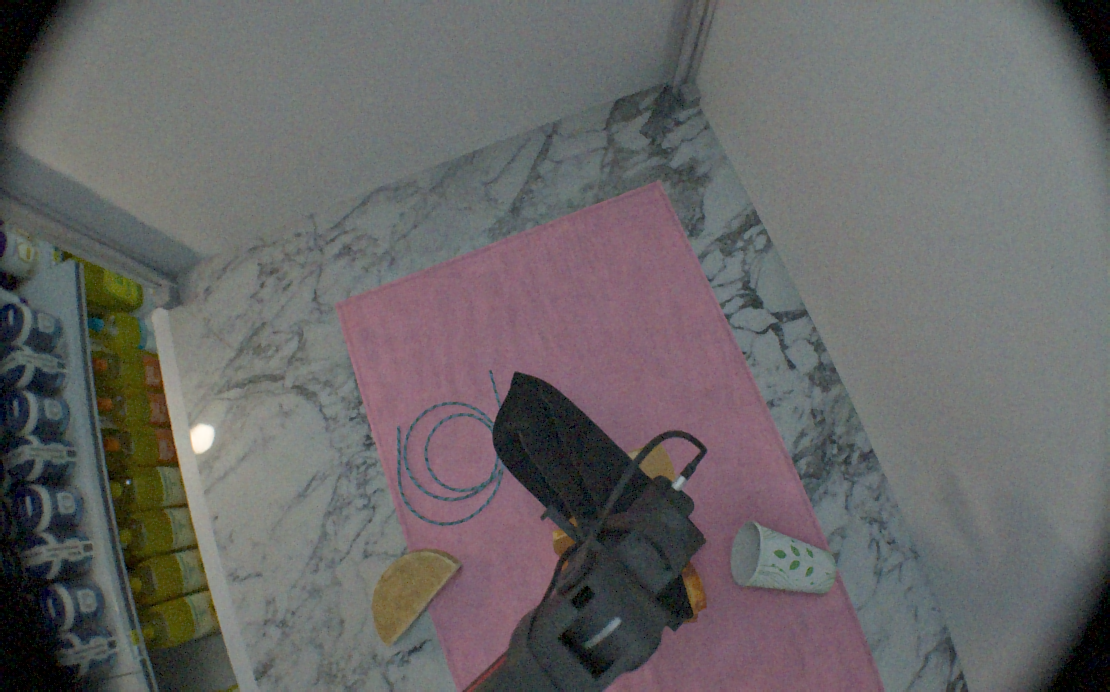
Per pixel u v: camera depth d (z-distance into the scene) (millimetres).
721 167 785
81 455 1020
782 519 669
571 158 799
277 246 788
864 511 667
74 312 1105
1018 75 310
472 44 609
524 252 766
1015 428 427
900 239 497
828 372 710
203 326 764
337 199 790
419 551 657
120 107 483
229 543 691
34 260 1140
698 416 704
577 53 689
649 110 812
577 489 651
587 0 607
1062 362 357
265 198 720
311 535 690
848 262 596
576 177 791
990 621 530
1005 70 318
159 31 431
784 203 684
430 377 731
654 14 668
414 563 651
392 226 786
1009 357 411
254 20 467
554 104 775
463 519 682
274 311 764
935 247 455
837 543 660
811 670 625
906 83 413
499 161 803
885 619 635
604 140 803
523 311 746
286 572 680
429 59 606
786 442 692
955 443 516
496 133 789
